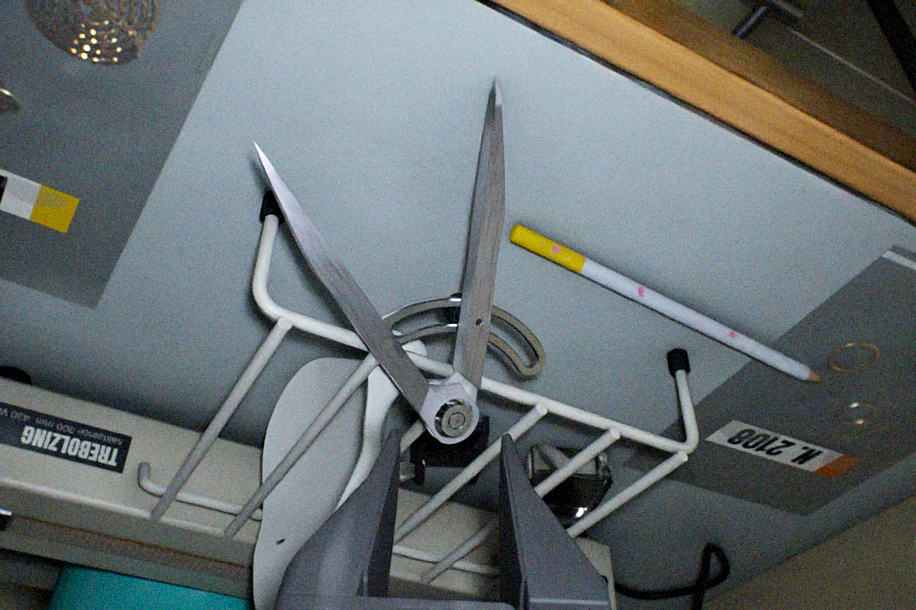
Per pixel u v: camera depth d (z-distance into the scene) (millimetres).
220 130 368
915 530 602
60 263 427
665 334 467
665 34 336
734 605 721
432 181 388
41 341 473
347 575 232
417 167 382
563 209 400
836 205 398
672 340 471
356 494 263
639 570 684
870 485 585
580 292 443
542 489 451
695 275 433
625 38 335
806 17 601
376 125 365
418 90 352
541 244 406
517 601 242
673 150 375
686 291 442
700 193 393
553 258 411
